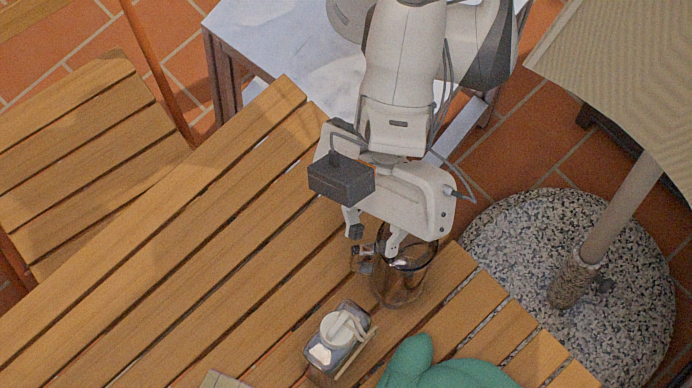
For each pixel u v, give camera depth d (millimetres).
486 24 1611
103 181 2192
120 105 2236
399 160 1636
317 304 1852
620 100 1450
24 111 2230
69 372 1807
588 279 2345
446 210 1583
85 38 2785
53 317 1832
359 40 2178
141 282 1849
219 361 1815
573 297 2454
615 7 1314
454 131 2582
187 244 1868
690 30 1295
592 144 2727
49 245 2155
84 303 1838
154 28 2795
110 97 2241
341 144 1650
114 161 2204
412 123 1558
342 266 1862
